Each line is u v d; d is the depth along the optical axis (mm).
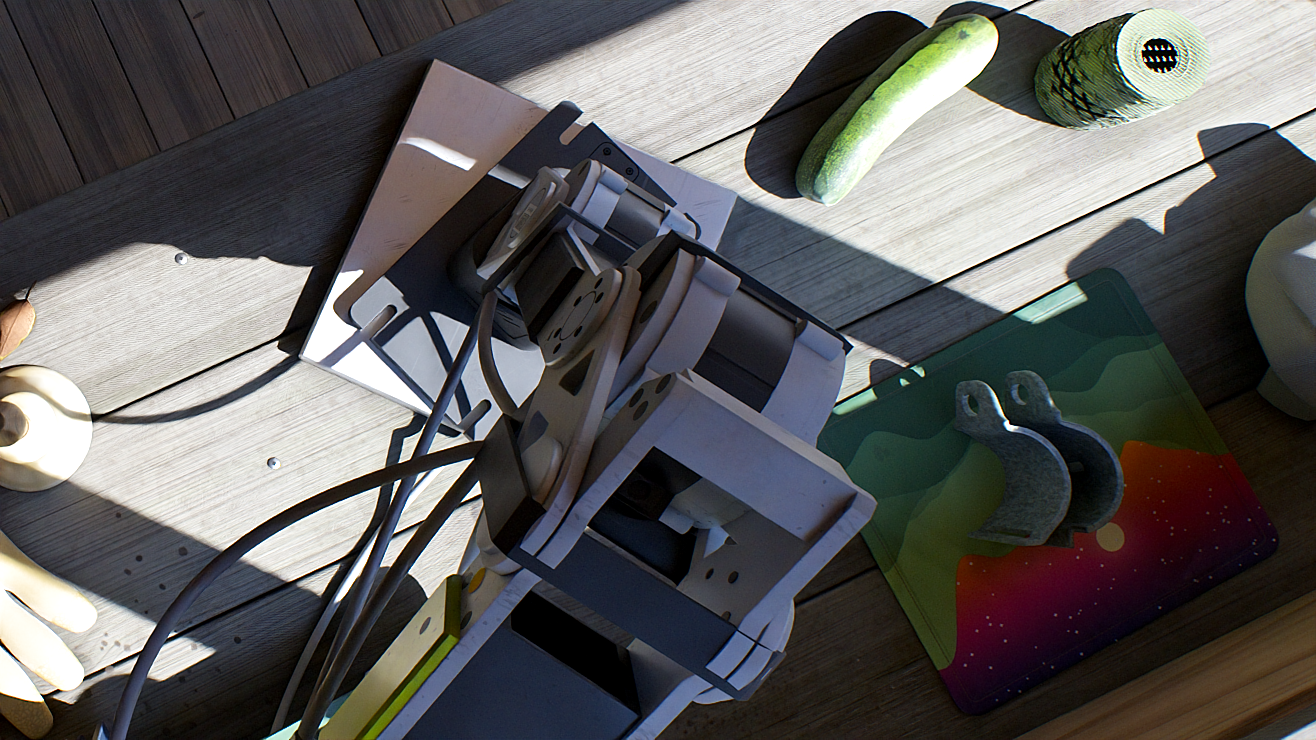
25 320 767
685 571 410
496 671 357
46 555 757
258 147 795
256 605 756
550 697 355
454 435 772
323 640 754
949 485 772
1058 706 757
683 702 343
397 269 760
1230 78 814
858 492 316
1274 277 752
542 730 359
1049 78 792
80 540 759
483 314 546
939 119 806
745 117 804
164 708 746
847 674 757
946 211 798
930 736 753
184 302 780
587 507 333
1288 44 818
